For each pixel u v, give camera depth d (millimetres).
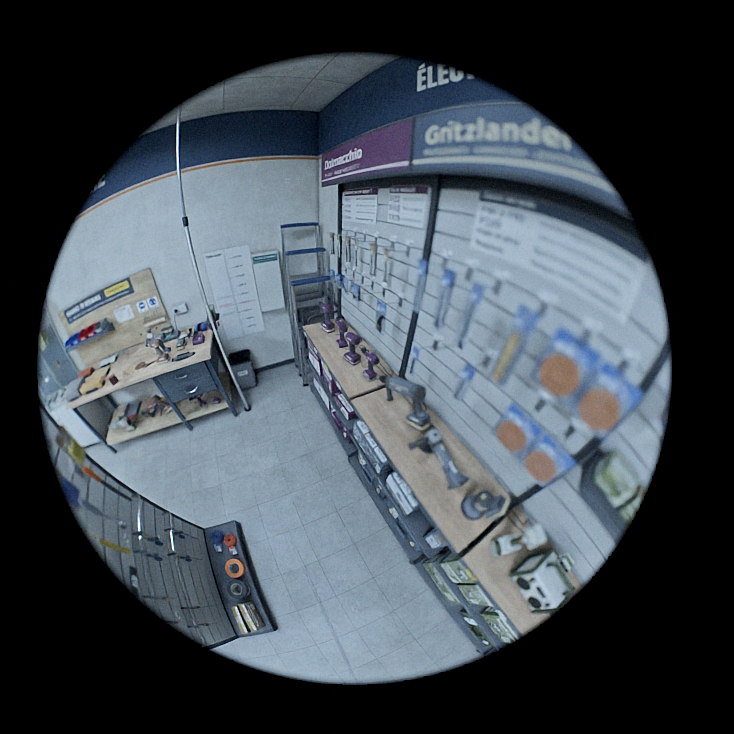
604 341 399
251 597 903
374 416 1223
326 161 1127
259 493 1622
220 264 1813
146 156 805
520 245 554
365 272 1487
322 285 2455
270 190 1612
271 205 1709
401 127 563
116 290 1330
